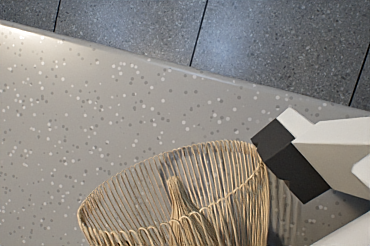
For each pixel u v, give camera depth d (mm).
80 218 63
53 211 119
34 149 118
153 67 107
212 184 106
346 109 97
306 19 923
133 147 110
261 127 102
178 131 107
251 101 102
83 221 64
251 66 963
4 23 116
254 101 101
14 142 119
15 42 116
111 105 111
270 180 102
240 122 103
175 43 1001
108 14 1035
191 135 106
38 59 115
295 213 102
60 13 1066
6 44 116
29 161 119
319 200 100
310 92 937
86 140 114
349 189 52
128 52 109
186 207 77
